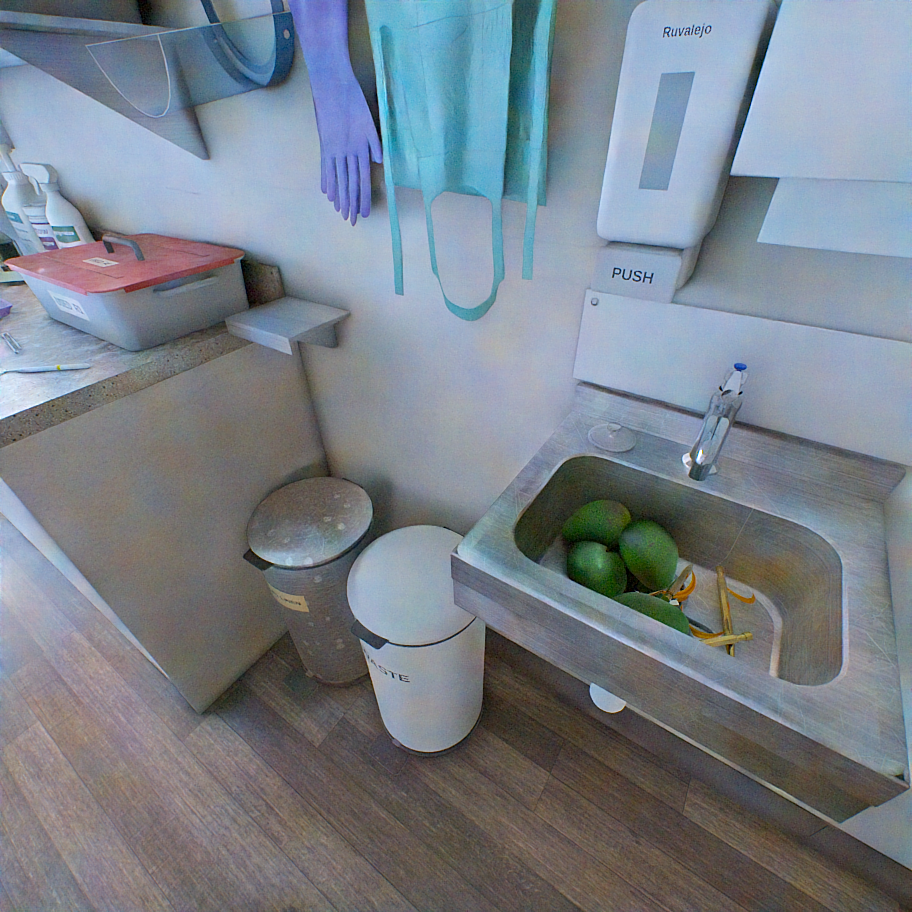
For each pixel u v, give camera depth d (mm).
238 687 1254
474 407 858
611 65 485
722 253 517
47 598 1496
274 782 1075
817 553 518
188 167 954
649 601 502
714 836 982
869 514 532
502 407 820
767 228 433
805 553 531
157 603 981
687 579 612
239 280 949
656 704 439
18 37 648
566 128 538
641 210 457
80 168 1198
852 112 327
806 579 530
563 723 1166
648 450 638
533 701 1211
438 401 904
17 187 1233
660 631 420
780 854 957
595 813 1017
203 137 883
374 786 1065
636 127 424
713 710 395
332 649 1133
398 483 1140
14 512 1026
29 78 1110
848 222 399
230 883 936
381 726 1168
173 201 1046
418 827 1003
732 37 360
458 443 937
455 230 688
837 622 436
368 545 959
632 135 429
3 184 1517
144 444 847
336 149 681
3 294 1128
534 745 1127
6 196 1247
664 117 409
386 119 561
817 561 518
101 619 1430
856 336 485
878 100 318
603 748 1119
